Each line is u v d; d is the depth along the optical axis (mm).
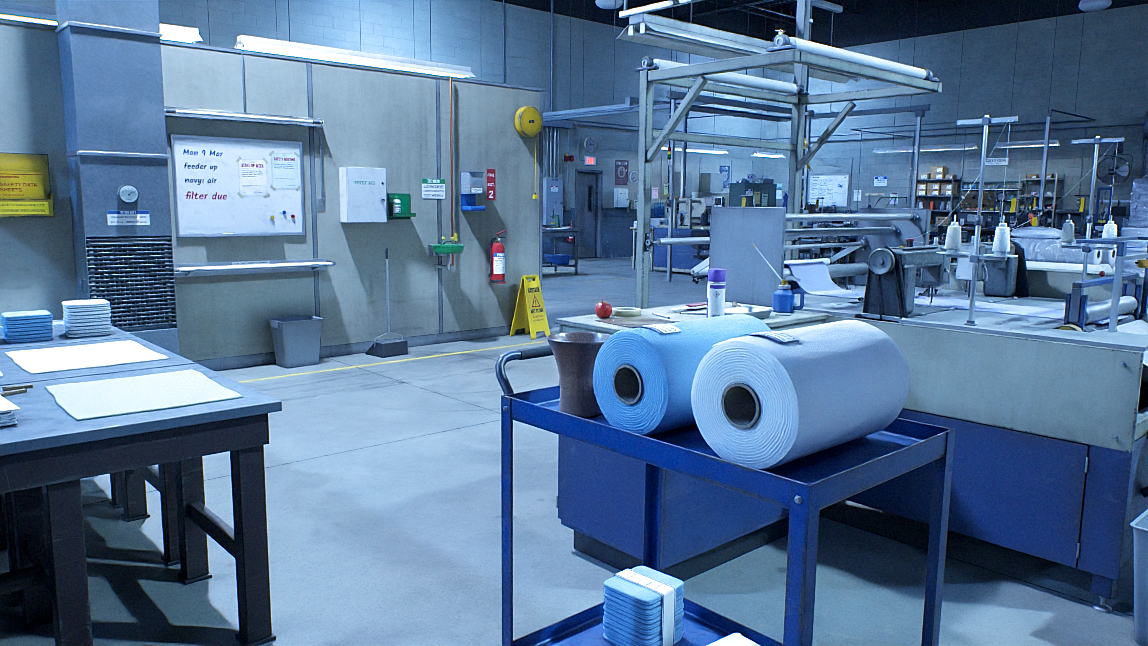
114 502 3611
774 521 3250
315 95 6797
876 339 1738
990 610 2767
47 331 3400
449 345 7778
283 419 5088
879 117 21757
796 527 1428
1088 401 2720
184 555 2895
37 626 2597
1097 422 2706
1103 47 17872
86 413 2234
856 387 1612
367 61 8048
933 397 3106
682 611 2229
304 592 2844
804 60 3463
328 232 7006
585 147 19700
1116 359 2650
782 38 3453
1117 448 2670
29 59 5478
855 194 22452
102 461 2144
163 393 2477
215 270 6255
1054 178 18382
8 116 5437
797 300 3789
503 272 8074
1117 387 2655
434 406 5451
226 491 3821
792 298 3341
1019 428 2888
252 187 6526
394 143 7323
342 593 2839
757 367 1541
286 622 2640
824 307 3538
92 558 3095
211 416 2287
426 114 7504
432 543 3263
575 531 3211
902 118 21301
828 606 2783
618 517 2964
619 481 2943
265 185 6592
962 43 20037
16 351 3122
